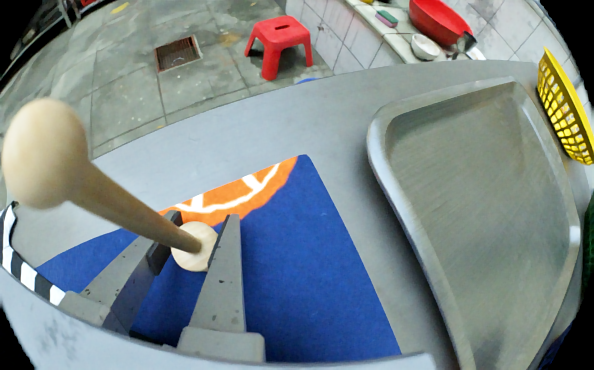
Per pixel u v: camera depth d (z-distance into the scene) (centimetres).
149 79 103.0
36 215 10.4
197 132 13.8
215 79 107.0
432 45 70.1
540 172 18.3
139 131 93.6
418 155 15.4
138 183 12.4
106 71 102.2
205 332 5.1
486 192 15.5
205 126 14.0
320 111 15.5
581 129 15.1
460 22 77.3
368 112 16.0
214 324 5.5
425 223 13.9
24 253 9.3
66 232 10.7
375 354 10.8
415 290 12.5
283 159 14.0
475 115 18.2
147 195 12.3
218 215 12.1
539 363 10.8
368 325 11.3
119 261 7.0
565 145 23.1
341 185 14.0
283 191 13.1
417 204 14.2
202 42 114.7
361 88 16.7
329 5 93.3
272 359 9.9
